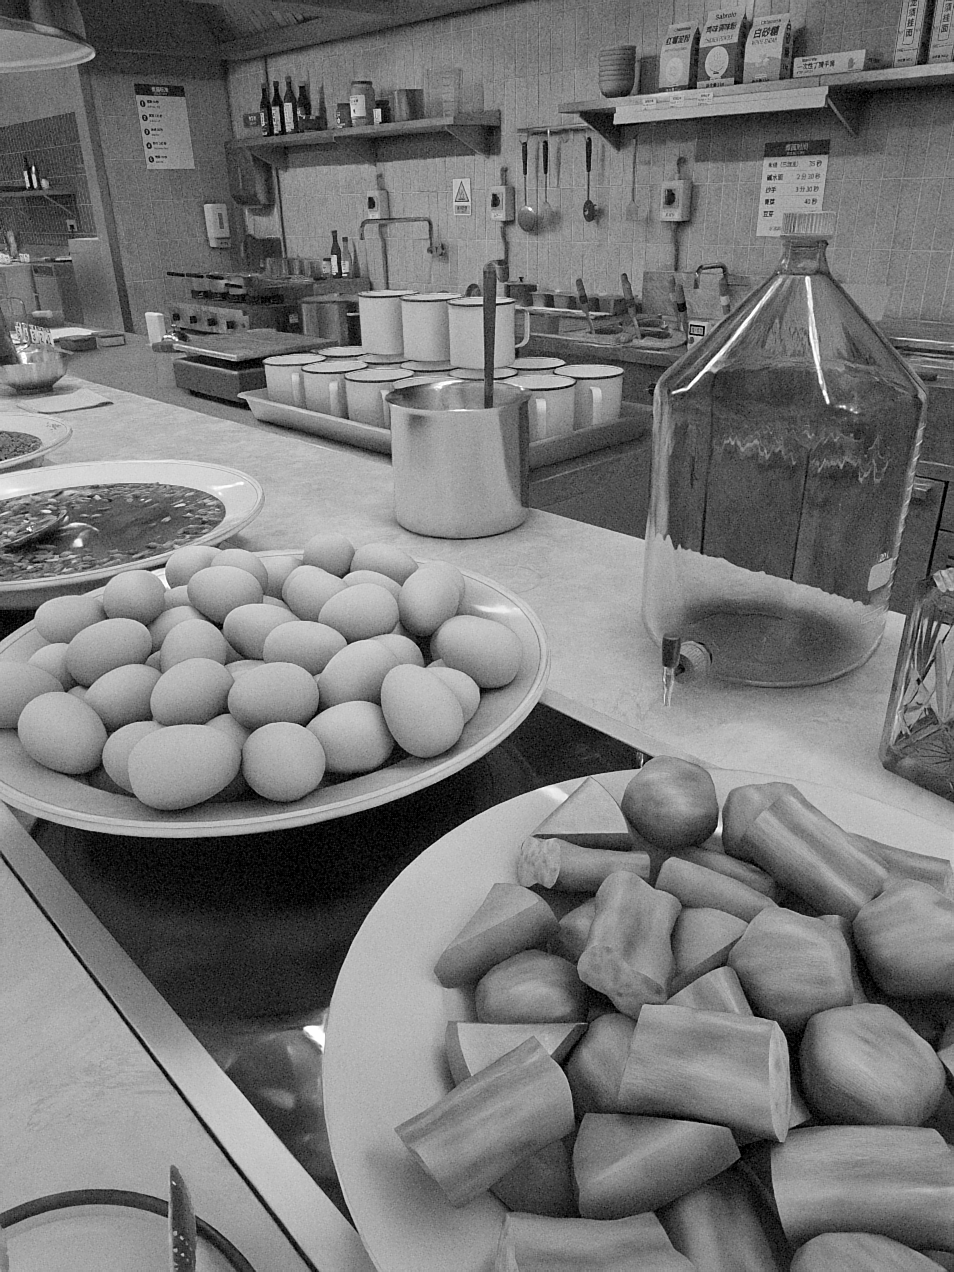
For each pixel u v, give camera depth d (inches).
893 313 119.45
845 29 112.72
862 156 116.04
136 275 207.34
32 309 281.95
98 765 21.02
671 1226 12.38
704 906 16.93
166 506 39.66
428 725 19.94
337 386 57.79
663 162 136.28
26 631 26.78
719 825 20.09
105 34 180.72
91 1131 15.43
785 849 17.05
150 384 78.89
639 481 55.98
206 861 21.71
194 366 71.50
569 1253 11.20
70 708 20.77
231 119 219.22
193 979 18.42
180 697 20.16
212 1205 14.24
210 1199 14.33
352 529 43.11
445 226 172.91
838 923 16.28
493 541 41.15
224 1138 15.21
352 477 51.09
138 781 18.28
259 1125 15.42
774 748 25.47
